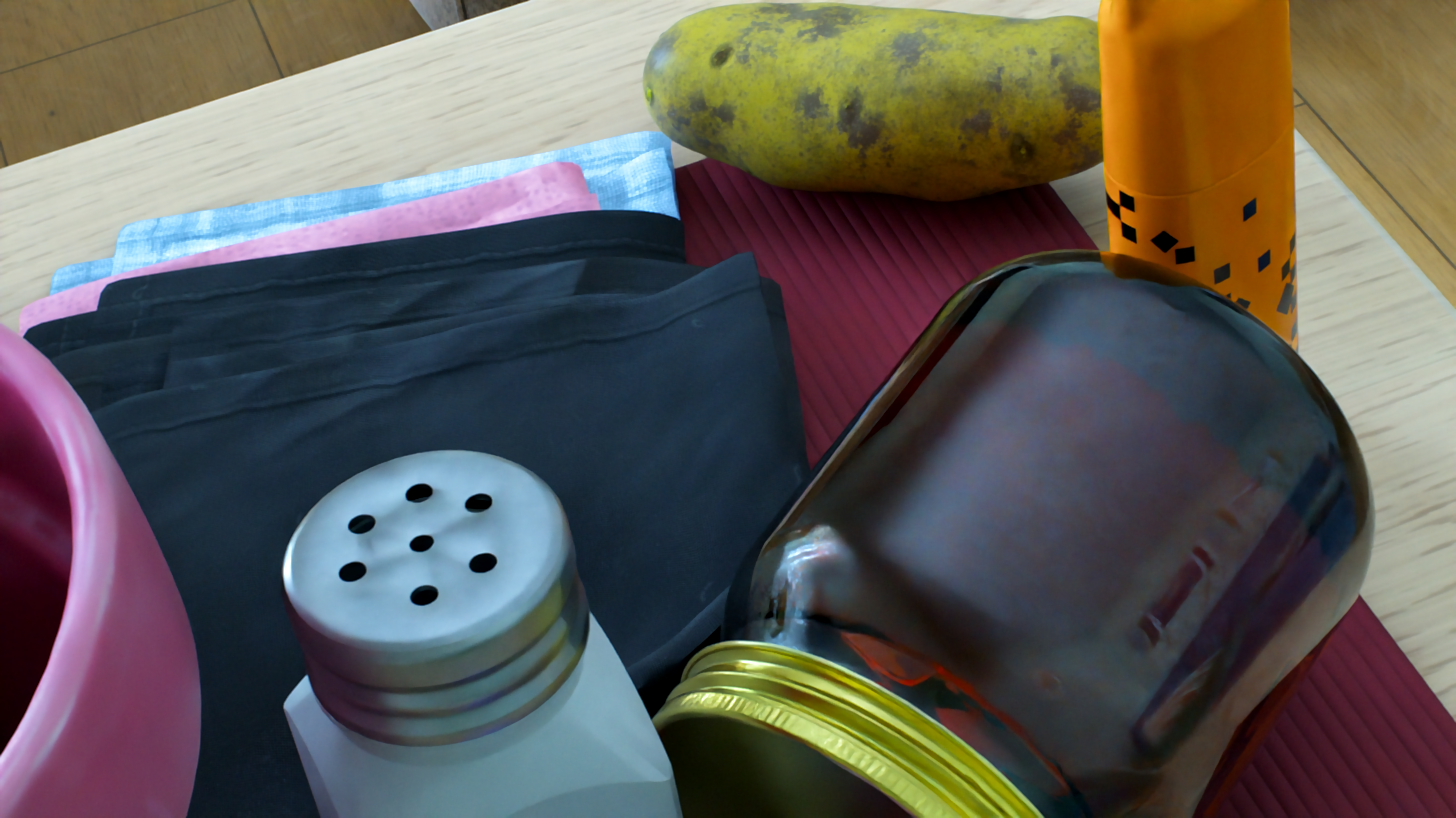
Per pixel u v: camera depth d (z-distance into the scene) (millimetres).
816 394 566
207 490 542
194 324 582
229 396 561
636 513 523
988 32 582
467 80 665
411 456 422
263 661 513
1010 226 596
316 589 404
